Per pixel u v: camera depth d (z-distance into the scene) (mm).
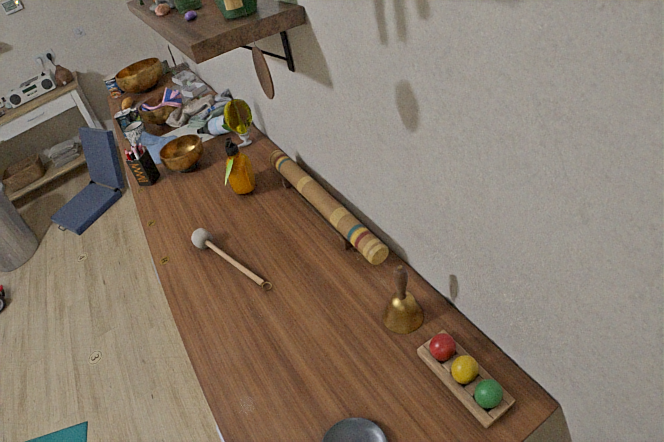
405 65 533
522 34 347
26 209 2925
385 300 792
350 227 864
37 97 2559
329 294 827
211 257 965
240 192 1093
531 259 497
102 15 2764
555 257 455
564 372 534
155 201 1189
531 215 461
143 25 2978
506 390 611
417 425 600
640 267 348
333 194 1059
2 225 2195
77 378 1672
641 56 260
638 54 262
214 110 1464
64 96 2577
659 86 259
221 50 652
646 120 281
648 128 283
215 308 848
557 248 445
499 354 660
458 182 563
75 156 2985
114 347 1778
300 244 946
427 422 600
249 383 705
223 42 646
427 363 667
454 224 626
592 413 511
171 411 1499
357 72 652
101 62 2950
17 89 2461
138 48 3057
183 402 1524
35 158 2963
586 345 468
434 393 634
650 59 255
